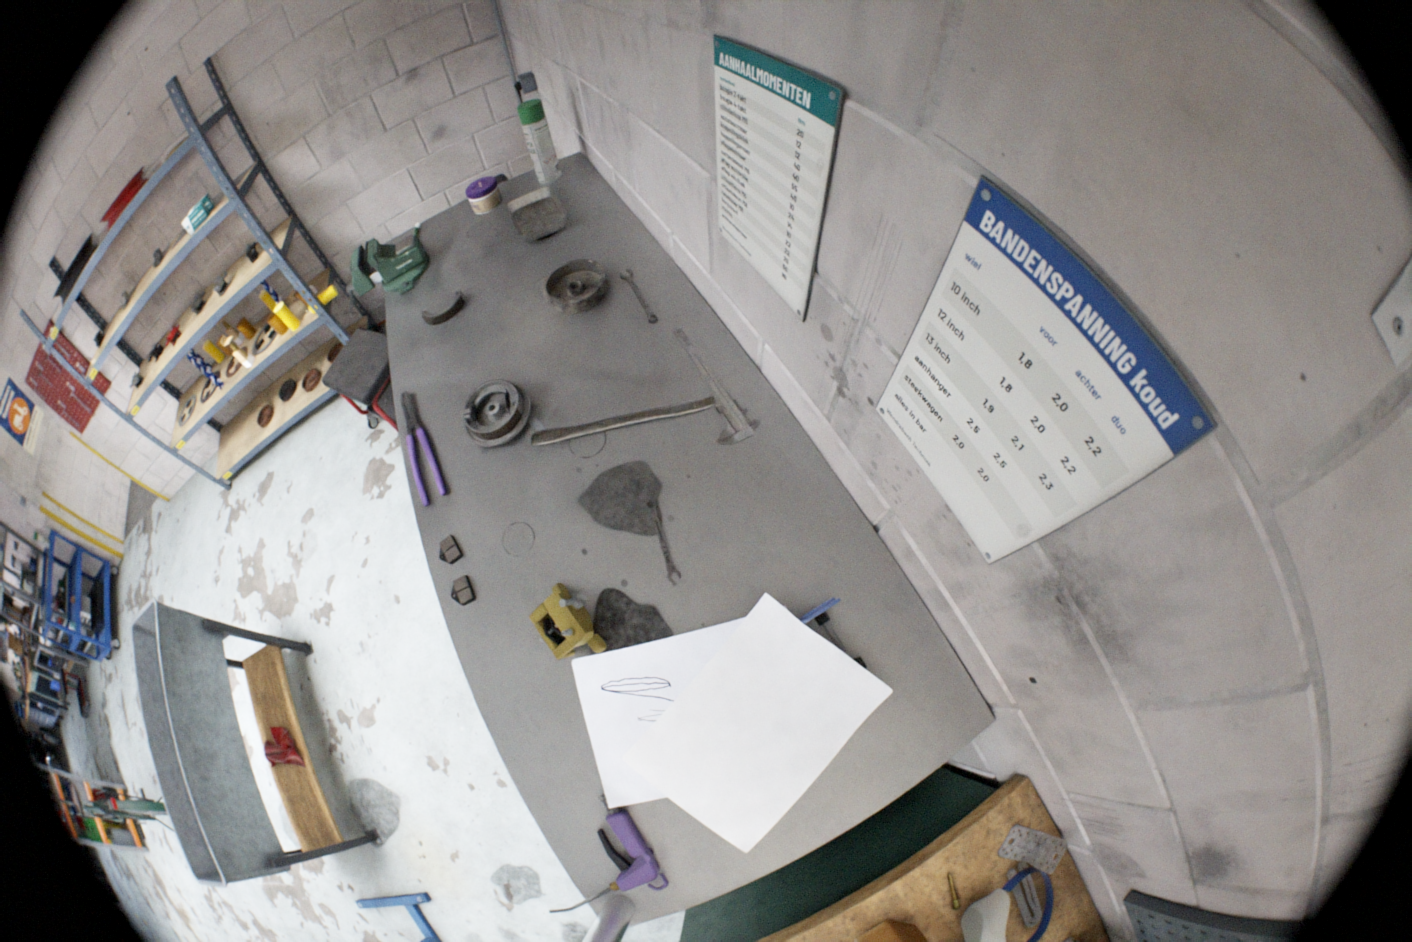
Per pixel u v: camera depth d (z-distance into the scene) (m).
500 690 0.552
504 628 0.591
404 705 1.272
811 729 0.530
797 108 0.341
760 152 0.431
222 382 1.310
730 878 0.442
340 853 0.946
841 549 0.636
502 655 0.574
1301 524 0.106
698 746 0.524
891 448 0.514
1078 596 0.314
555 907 0.982
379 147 1.322
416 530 1.559
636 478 0.686
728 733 0.532
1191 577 0.196
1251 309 0.111
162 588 1.339
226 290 1.080
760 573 0.624
